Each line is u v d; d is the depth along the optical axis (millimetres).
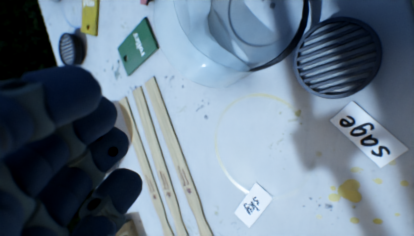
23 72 1191
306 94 264
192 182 385
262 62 289
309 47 231
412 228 225
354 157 245
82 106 56
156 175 441
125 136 92
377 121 229
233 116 324
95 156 82
